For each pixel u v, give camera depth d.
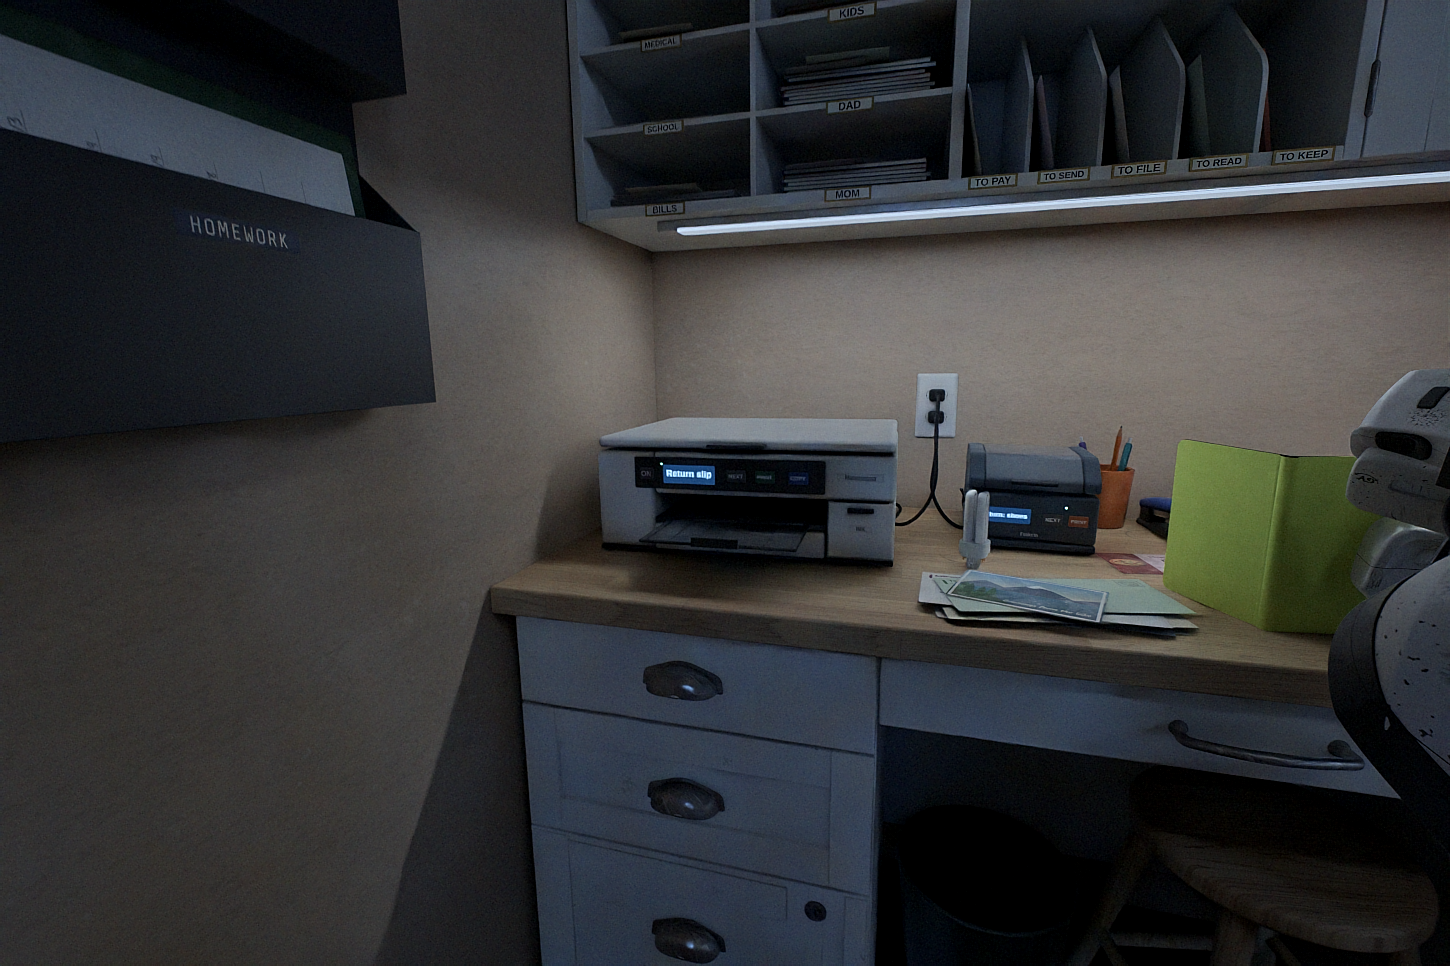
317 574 0.572
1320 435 1.008
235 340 0.431
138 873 0.446
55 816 0.401
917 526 1.065
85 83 0.387
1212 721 0.618
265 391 0.452
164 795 0.460
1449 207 0.916
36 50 0.366
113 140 0.398
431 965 0.735
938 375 1.145
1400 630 0.204
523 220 0.848
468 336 0.753
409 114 0.653
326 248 0.494
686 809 0.776
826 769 0.743
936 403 1.080
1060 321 1.080
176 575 0.462
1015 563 0.869
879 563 0.846
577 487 1.015
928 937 0.925
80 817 0.413
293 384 0.473
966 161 0.907
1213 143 0.841
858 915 0.762
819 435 0.893
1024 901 1.057
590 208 0.978
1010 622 0.677
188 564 0.469
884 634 0.672
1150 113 0.842
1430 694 0.191
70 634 0.404
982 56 0.954
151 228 0.381
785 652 0.730
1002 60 0.967
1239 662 0.585
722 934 0.827
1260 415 1.025
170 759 0.463
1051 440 1.117
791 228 1.043
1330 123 0.734
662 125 0.912
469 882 0.795
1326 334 0.982
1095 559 0.881
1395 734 0.201
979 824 1.094
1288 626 0.643
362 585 0.620
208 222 0.411
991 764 1.232
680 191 0.942
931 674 0.687
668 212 0.930
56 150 0.338
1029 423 1.122
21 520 0.380
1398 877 0.728
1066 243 1.057
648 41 0.896
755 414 1.258
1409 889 0.711
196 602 0.475
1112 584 0.743
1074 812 1.204
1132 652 0.608
